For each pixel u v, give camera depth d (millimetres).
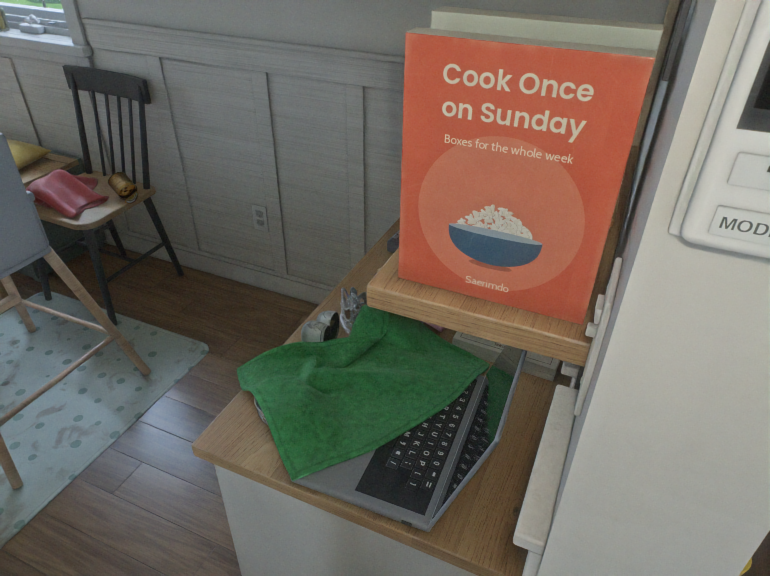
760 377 308
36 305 2139
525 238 518
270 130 2126
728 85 239
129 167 2560
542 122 458
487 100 467
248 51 1988
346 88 1908
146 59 2202
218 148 2288
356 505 840
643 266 302
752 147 234
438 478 867
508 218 515
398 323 1114
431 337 1146
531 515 482
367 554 888
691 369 322
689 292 299
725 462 345
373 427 942
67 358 2203
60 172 2262
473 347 1106
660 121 456
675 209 276
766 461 333
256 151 2217
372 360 1073
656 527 397
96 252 2207
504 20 498
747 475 344
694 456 352
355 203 2141
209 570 1532
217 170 2352
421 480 864
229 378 2125
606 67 419
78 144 2619
